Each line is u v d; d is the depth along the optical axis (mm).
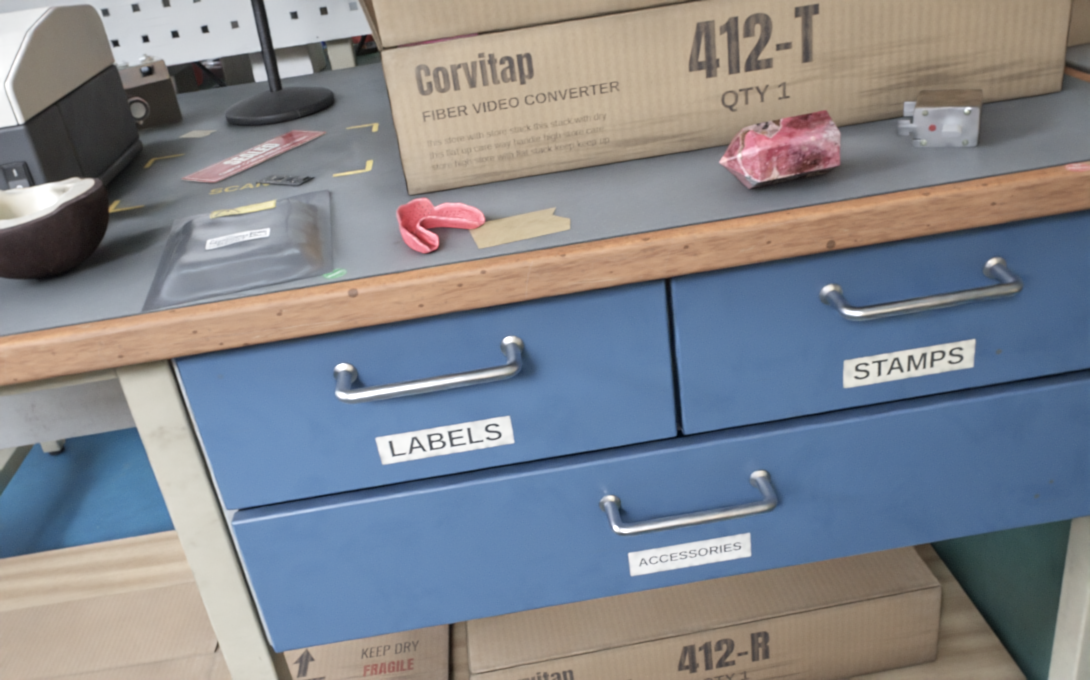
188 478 755
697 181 736
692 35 758
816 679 1154
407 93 757
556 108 774
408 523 769
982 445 788
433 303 654
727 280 700
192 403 704
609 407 739
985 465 797
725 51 766
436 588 801
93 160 906
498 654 1103
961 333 739
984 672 1143
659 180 749
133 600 1434
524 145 784
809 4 756
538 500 771
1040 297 731
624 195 731
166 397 722
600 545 797
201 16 1245
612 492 774
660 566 812
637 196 725
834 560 1164
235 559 795
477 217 716
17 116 785
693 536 802
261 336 653
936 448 785
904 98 797
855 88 789
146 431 733
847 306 683
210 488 762
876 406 776
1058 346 752
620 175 772
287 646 813
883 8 763
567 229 685
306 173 892
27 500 2059
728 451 767
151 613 1404
